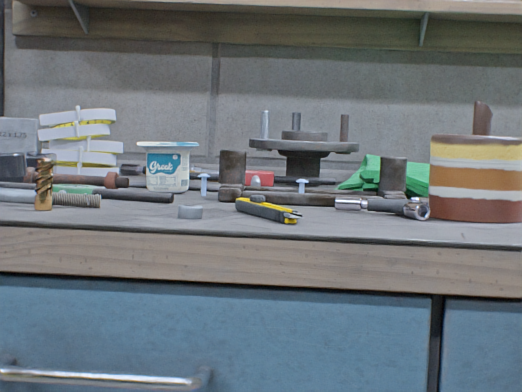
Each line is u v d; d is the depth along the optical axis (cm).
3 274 85.7
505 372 83.2
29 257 84.1
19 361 85.8
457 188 97.7
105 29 150.3
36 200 91.3
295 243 82.6
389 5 136.8
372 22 147.8
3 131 132.2
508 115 149.6
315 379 84.3
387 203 101.4
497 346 83.1
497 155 96.8
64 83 153.6
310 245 82.6
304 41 148.6
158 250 83.4
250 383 84.7
